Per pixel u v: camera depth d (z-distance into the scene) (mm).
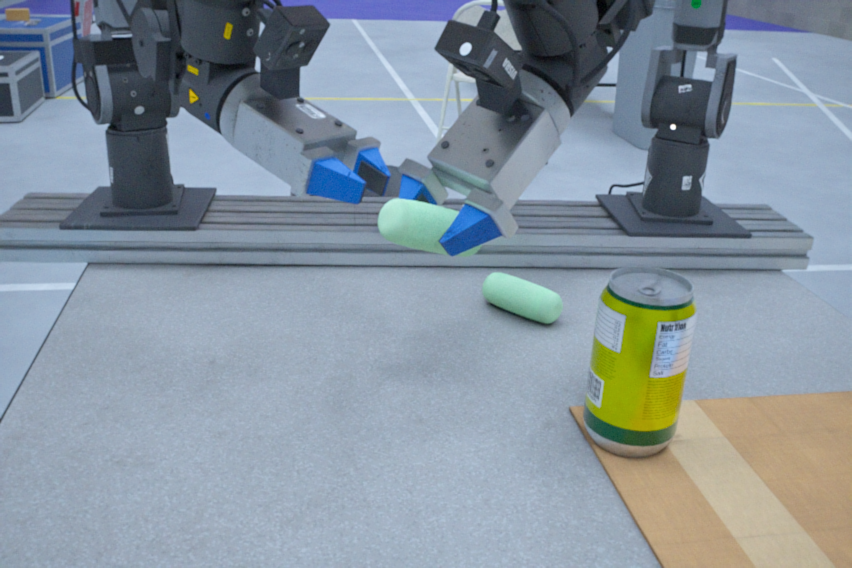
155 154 865
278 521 506
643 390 547
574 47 542
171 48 676
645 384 545
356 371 680
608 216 955
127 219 861
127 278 837
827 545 498
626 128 4746
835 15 10935
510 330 761
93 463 551
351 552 483
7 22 5376
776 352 740
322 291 826
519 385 669
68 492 522
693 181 908
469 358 708
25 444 567
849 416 637
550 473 562
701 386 679
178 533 492
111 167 868
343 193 596
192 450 570
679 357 543
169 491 528
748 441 600
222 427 597
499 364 701
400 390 655
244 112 619
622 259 907
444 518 514
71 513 504
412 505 525
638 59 4530
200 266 873
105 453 562
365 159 622
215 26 612
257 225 877
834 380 696
